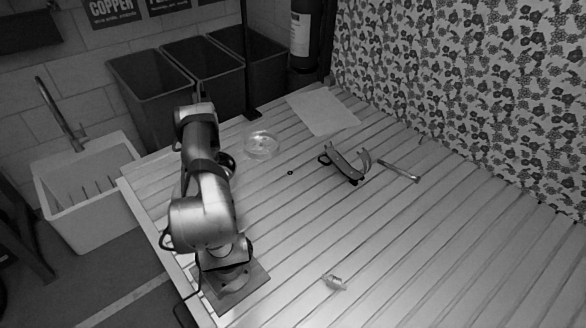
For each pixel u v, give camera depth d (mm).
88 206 1558
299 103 1351
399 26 1086
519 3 804
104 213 1640
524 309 741
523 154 953
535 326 726
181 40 1856
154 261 1681
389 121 1261
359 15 1193
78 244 1648
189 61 1953
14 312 1493
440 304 749
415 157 1112
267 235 883
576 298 759
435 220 921
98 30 1614
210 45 1859
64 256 1701
